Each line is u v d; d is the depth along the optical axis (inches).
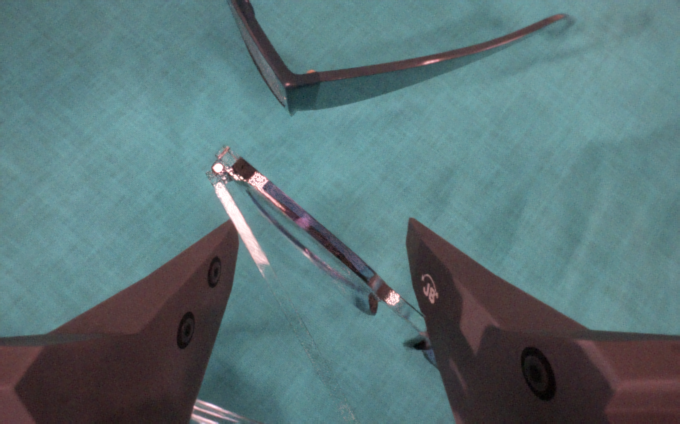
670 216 6.88
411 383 5.83
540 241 6.54
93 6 6.69
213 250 4.03
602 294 6.44
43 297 5.61
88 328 2.85
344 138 6.60
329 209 6.30
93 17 6.65
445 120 6.87
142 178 6.12
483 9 7.47
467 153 6.77
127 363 2.71
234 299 5.85
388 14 7.24
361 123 6.70
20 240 5.75
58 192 5.95
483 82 7.11
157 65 6.57
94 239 5.85
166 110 6.41
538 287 6.36
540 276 6.40
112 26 6.65
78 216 5.90
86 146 6.15
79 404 2.27
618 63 7.50
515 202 6.65
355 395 5.72
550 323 2.94
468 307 3.37
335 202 6.34
